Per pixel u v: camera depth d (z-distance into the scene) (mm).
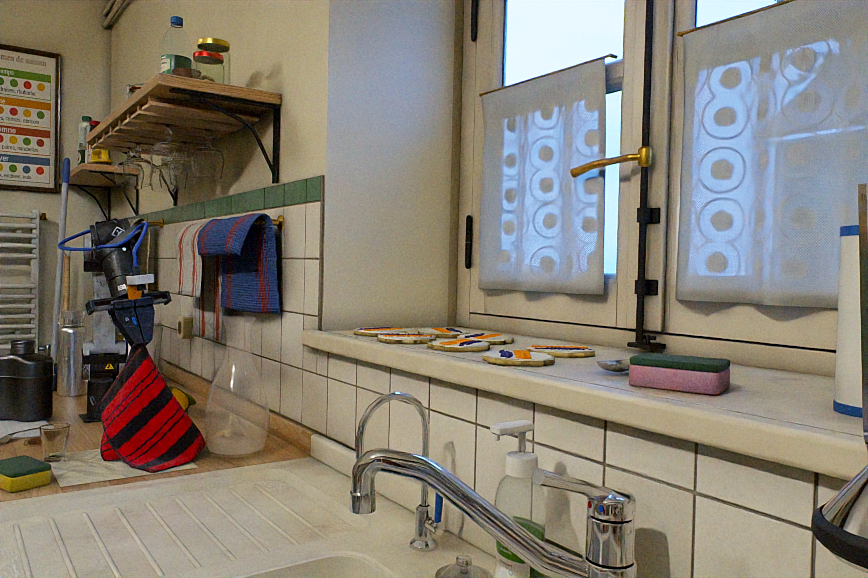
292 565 865
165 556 909
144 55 2591
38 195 2988
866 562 274
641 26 1108
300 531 1005
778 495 600
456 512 953
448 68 1500
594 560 640
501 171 1371
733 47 970
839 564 559
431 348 1081
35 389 1549
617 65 1163
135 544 945
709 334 1020
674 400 688
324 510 1094
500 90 1375
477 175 1469
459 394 974
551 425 825
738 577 630
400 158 1438
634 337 1133
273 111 1540
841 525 289
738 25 963
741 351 981
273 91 1562
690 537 671
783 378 855
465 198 1505
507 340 1177
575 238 1196
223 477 1207
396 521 1012
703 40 1003
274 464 1285
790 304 894
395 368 1113
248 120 1570
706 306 1024
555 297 1278
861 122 827
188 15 2119
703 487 660
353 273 1384
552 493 824
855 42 840
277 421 1485
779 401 696
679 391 740
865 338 265
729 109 976
